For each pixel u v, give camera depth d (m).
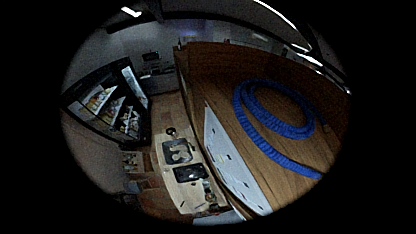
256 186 0.050
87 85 0.369
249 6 0.402
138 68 2.250
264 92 0.189
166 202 0.557
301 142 0.082
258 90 0.194
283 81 0.238
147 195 0.595
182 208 0.249
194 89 0.234
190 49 0.171
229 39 1.848
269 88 0.209
